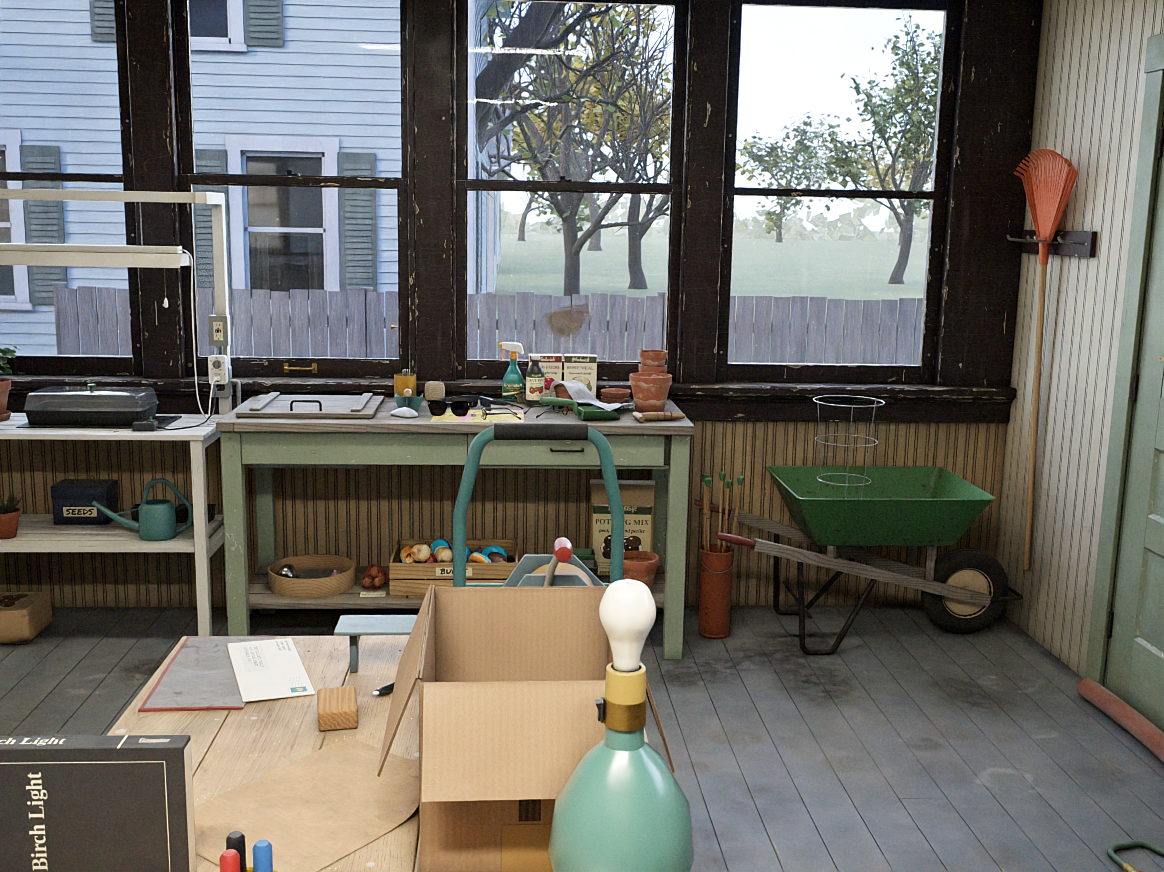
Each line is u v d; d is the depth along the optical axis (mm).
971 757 3438
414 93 4316
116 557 4562
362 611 4600
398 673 1488
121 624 4404
